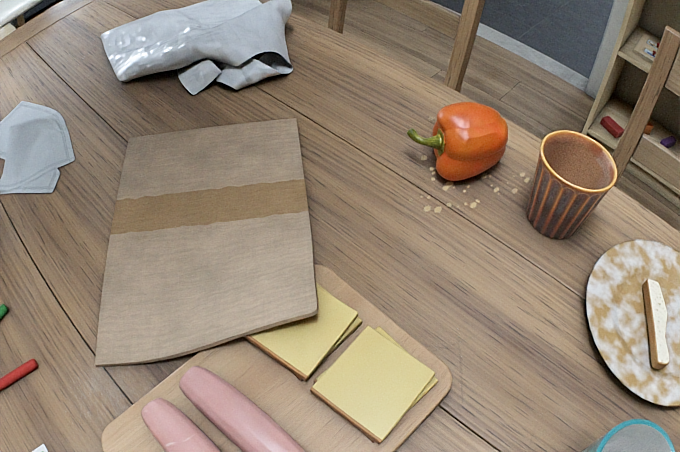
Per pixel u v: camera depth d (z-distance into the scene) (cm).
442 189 54.7
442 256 49.2
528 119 180.6
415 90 65.8
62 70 70.0
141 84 66.4
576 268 48.5
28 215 51.3
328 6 230.4
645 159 74.4
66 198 53.0
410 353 41.1
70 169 55.9
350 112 62.5
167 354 40.7
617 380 40.6
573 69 205.8
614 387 40.2
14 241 48.9
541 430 38.1
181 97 64.3
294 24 76.3
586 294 44.6
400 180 55.4
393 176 55.8
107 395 39.1
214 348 40.9
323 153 57.8
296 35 74.1
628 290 45.9
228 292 44.1
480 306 45.8
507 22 228.8
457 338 43.7
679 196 152.7
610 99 180.1
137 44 72.5
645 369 39.9
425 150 58.5
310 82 66.3
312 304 40.0
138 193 53.0
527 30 225.2
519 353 42.7
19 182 54.3
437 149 55.3
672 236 51.3
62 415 37.4
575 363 41.9
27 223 50.6
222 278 45.8
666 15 143.3
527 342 43.4
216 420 35.1
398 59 201.8
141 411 35.5
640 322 43.6
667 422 37.3
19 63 72.9
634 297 45.4
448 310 45.5
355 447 36.1
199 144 57.9
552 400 39.8
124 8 82.4
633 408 38.6
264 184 54.1
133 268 47.0
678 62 61.5
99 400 38.8
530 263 48.8
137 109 62.9
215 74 64.3
